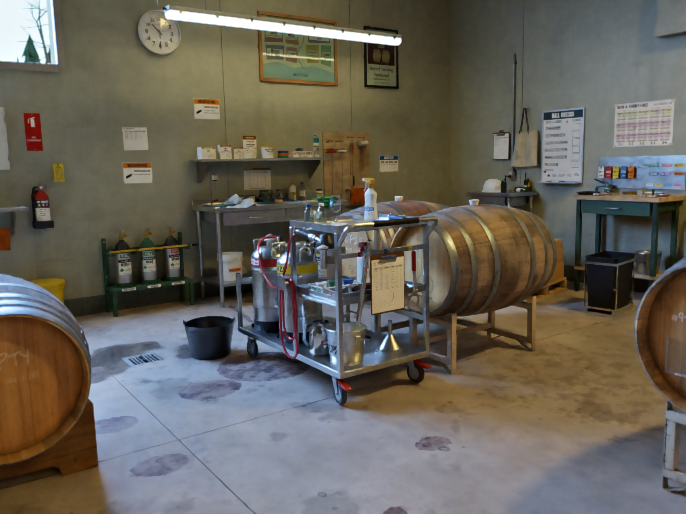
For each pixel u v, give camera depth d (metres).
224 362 4.055
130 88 5.473
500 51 6.960
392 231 4.195
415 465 2.623
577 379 3.601
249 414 3.199
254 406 3.304
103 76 5.334
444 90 7.592
